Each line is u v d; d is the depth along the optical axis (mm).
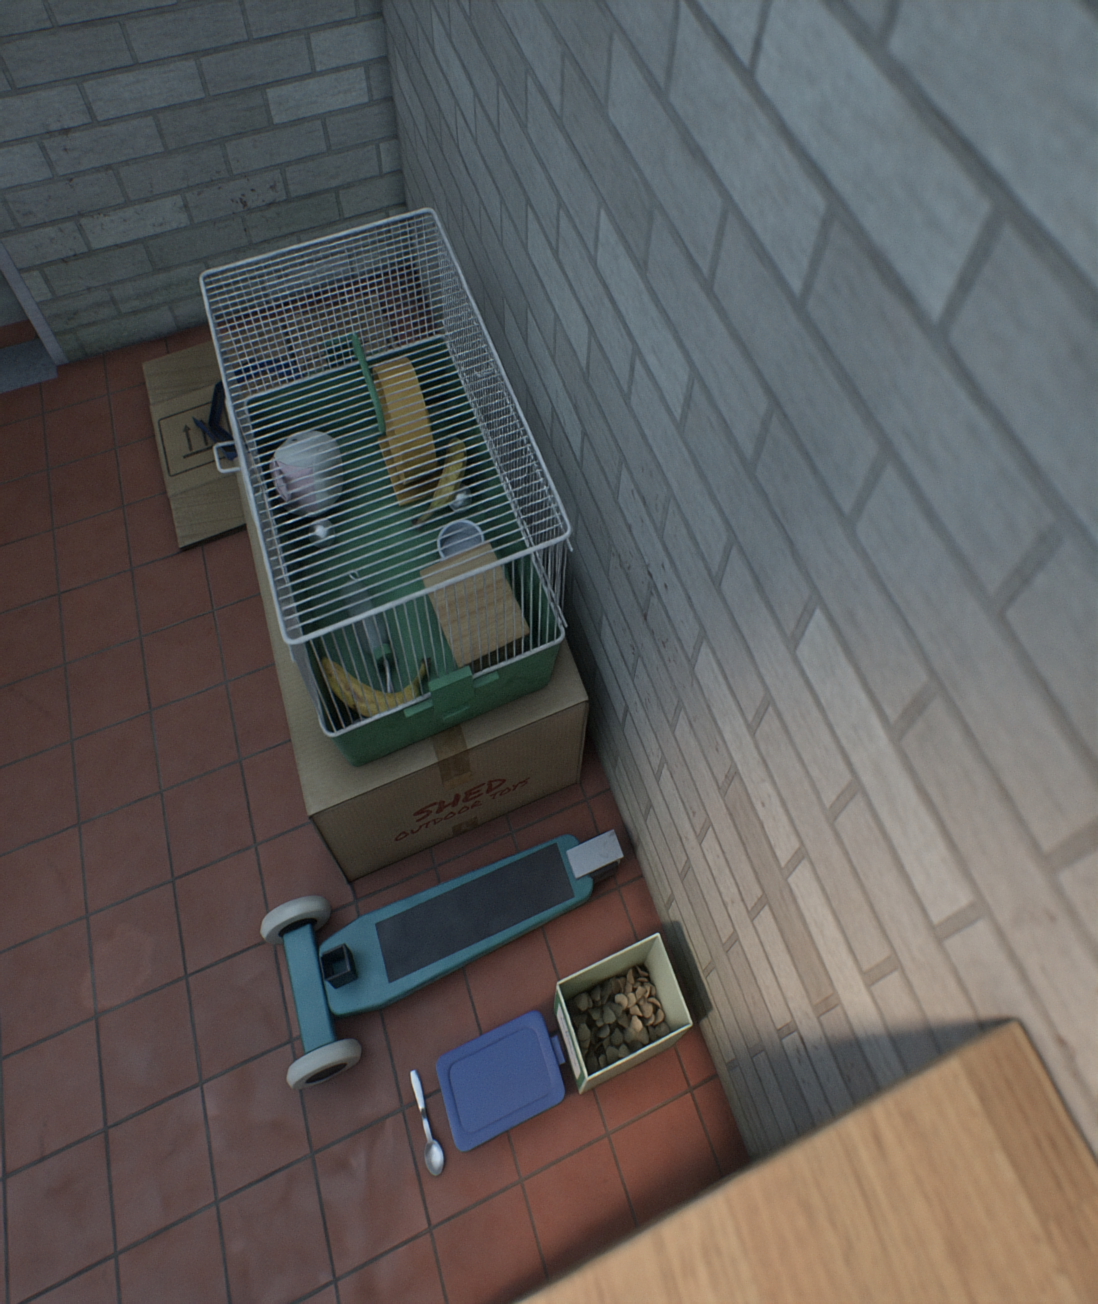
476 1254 1219
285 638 914
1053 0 346
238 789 1519
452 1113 1236
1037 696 455
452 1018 1359
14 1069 1311
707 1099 1316
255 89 1690
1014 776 490
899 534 534
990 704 493
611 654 1284
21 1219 1226
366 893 1443
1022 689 465
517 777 1400
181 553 1738
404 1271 1208
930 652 535
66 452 1846
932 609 522
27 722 1565
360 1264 1211
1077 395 383
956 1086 522
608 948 1413
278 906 1320
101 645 1640
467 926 1348
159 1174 1254
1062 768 452
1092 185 350
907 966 667
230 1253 1213
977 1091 521
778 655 743
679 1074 1331
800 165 531
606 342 951
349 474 1450
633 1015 1332
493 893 1372
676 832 1198
